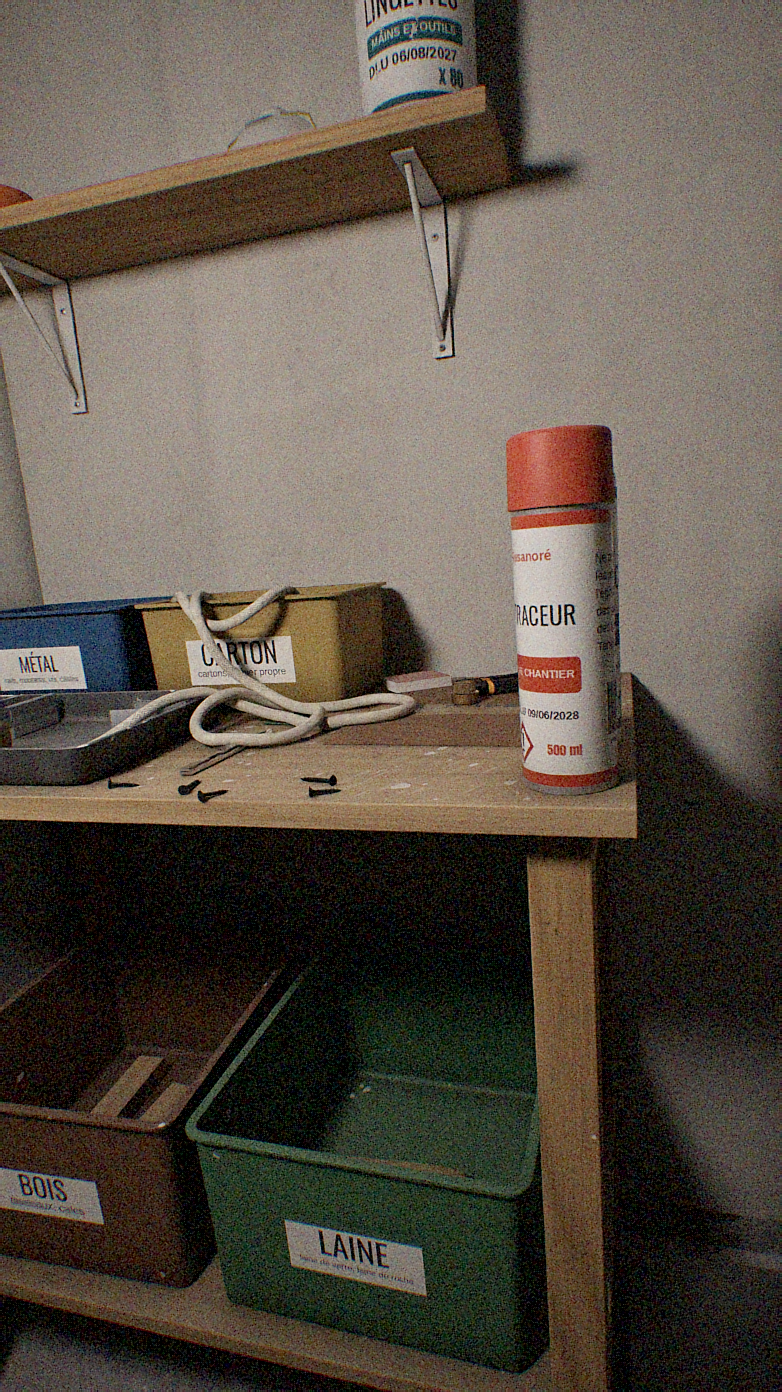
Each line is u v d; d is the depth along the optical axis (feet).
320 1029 3.274
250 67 3.028
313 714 2.444
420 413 3.129
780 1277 3.169
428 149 2.540
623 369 2.888
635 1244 3.592
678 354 2.827
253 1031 3.003
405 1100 3.320
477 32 2.787
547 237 2.865
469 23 2.487
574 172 2.796
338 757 2.160
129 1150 2.445
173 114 3.150
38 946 3.759
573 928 1.779
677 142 2.689
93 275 3.394
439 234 2.944
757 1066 3.320
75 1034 3.491
